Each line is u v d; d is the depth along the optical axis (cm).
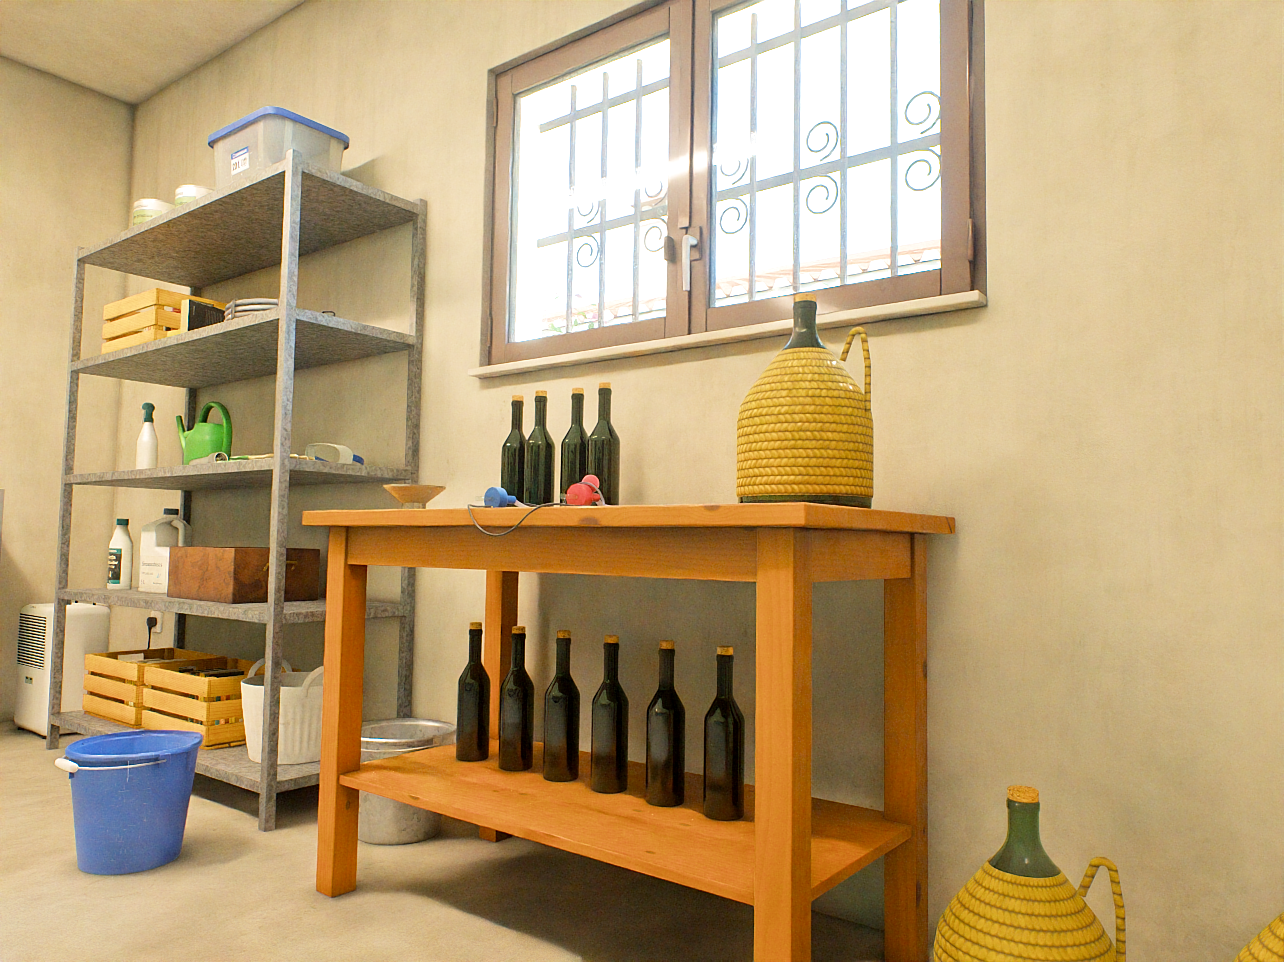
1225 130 149.9
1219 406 148.1
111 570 319.4
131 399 392.7
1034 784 161.8
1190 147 152.9
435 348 270.2
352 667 193.7
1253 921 141.3
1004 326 169.8
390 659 274.3
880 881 177.9
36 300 374.9
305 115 321.5
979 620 169.3
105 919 176.2
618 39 234.7
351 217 278.1
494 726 227.2
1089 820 156.1
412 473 269.6
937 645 173.8
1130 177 158.2
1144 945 150.0
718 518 131.3
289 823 237.5
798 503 123.7
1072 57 165.3
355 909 182.9
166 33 348.8
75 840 203.4
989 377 170.9
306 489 307.1
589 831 155.5
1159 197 155.3
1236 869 143.0
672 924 178.1
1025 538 165.2
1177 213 153.5
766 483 156.3
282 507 236.3
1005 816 164.5
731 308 208.5
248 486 319.6
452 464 262.4
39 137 377.3
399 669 266.8
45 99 379.4
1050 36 167.8
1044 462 164.0
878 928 177.5
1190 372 150.9
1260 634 142.9
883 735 179.3
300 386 313.0
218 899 186.8
